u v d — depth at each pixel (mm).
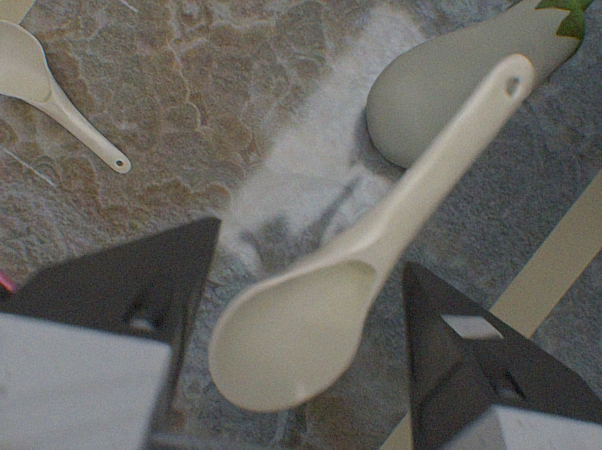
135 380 71
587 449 82
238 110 324
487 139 123
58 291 85
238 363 138
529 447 79
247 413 334
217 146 326
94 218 330
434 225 325
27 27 325
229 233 328
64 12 324
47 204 330
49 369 69
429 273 139
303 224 327
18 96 305
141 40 324
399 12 319
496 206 323
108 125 327
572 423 85
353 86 322
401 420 331
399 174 324
